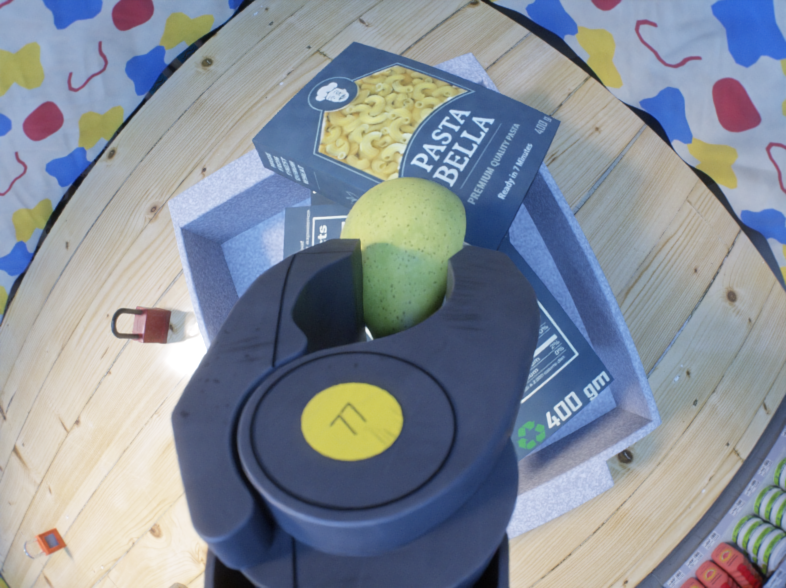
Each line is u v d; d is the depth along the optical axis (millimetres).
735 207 381
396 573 57
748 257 377
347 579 55
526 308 100
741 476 934
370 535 55
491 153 267
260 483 58
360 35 465
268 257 419
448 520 65
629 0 292
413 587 54
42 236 680
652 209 400
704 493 349
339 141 273
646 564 347
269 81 470
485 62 442
